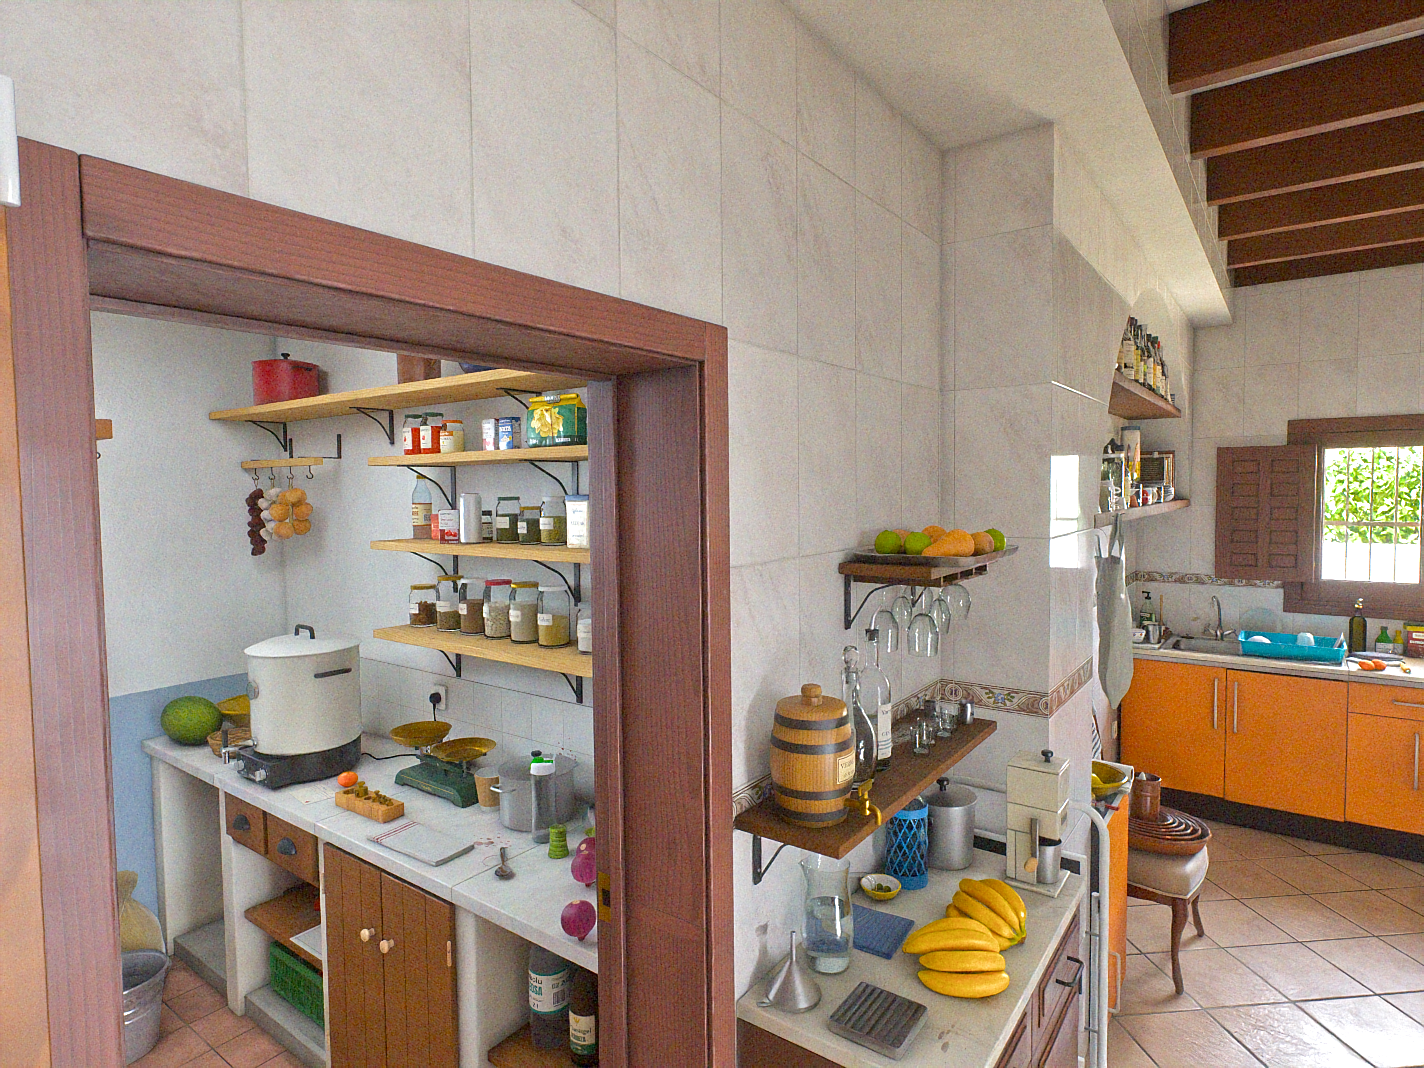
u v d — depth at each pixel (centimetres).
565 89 106.3
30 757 39.7
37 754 61.8
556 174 105.3
